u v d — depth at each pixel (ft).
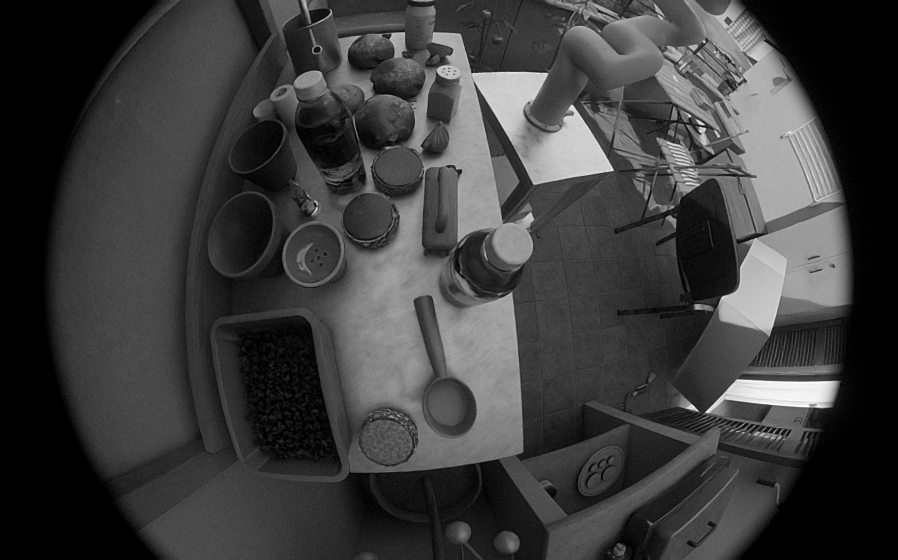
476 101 1.416
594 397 4.013
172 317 0.784
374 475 2.416
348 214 1.103
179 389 0.736
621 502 1.251
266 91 1.195
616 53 1.065
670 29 0.795
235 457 0.843
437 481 2.563
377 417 0.966
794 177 2.287
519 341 4.020
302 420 0.902
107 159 0.303
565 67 1.411
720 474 1.021
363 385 1.084
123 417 0.341
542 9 2.873
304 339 0.987
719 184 1.976
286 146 0.958
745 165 4.159
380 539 2.362
